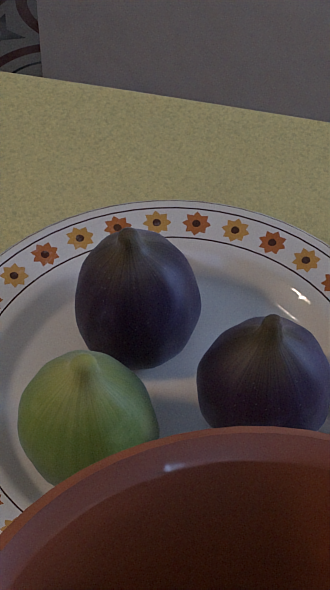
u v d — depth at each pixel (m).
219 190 0.680
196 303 0.598
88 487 0.228
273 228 0.641
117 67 1.269
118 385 0.544
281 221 0.643
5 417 0.592
